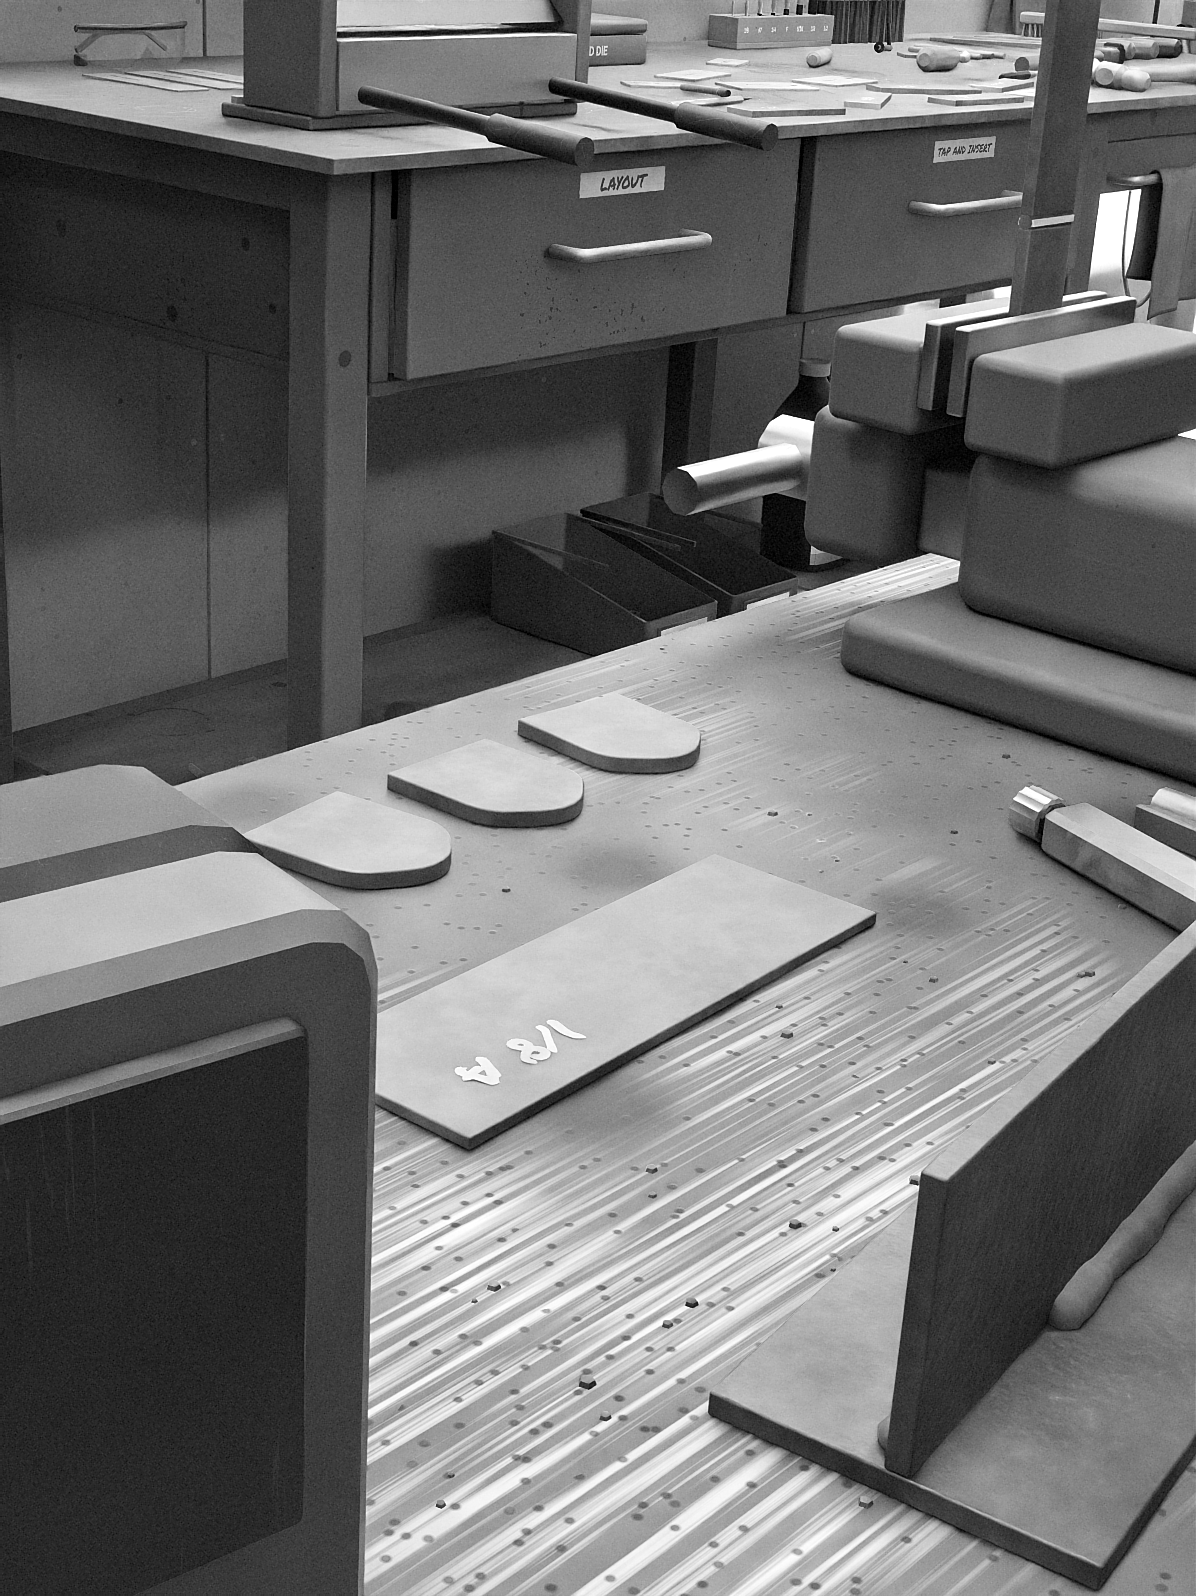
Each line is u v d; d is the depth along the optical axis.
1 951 0.261
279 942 0.272
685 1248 0.436
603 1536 0.361
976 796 0.655
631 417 3.358
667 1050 0.507
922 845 0.621
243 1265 0.278
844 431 0.764
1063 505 0.709
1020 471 0.718
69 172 2.215
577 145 1.849
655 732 0.675
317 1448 0.303
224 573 2.866
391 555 3.074
